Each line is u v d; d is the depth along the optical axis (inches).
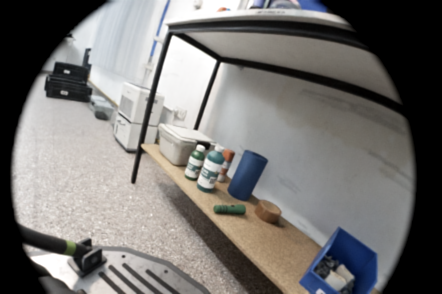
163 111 60.81
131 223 30.21
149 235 29.43
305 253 23.16
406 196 19.90
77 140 49.22
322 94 27.43
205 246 31.97
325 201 27.88
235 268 29.83
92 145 50.10
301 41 17.85
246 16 17.34
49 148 39.75
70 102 81.57
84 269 11.10
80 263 11.56
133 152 56.48
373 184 23.12
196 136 34.79
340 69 19.81
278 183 33.45
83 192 31.96
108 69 94.66
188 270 26.21
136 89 47.35
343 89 22.92
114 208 31.73
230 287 26.06
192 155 28.79
